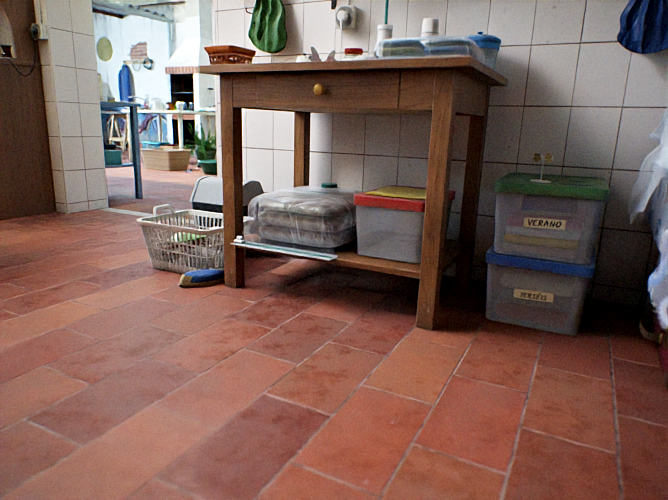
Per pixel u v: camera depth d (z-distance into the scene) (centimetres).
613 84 161.0
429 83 131.5
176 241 191.9
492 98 178.7
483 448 92.6
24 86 281.4
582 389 115.0
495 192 185.0
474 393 111.8
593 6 159.2
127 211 318.9
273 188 230.8
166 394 107.6
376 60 132.5
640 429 100.1
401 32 189.0
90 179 316.0
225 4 222.4
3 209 280.5
